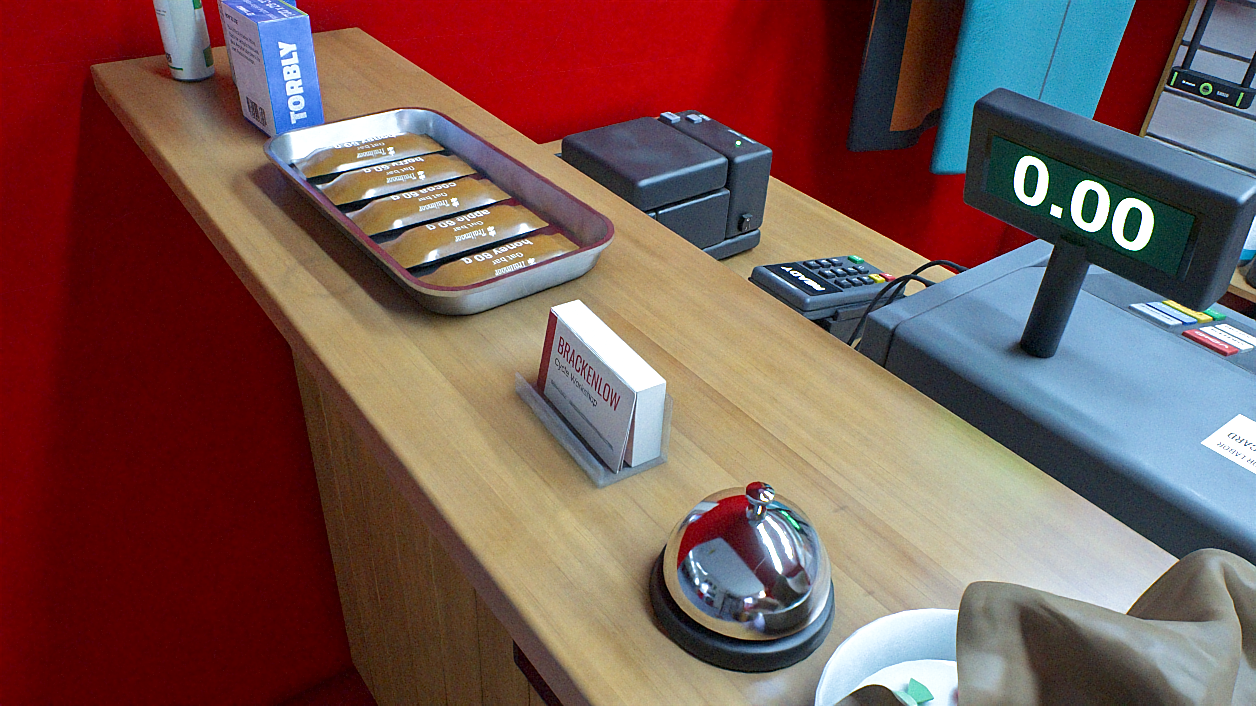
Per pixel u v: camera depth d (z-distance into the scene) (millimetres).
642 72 1418
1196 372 624
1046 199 584
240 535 1391
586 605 427
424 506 490
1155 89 1984
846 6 1618
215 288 1176
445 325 605
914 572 453
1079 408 585
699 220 1027
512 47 1262
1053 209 583
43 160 989
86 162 1015
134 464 1229
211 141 818
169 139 817
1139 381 612
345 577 1447
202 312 1181
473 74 1246
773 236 1154
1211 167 510
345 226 648
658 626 419
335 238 690
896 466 515
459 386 553
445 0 1171
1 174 972
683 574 405
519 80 1294
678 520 473
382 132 817
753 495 395
